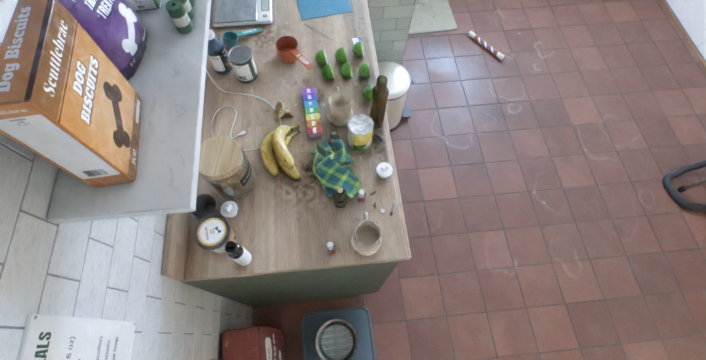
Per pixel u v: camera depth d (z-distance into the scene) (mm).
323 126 1188
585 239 1962
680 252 1934
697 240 1961
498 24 2611
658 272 1891
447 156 2169
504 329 1777
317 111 1181
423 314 1805
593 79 2408
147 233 853
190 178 580
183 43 696
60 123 422
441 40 2548
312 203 1077
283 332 1763
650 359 1723
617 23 2617
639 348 1743
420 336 1763
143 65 674
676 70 2440
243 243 1027
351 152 1148
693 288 1858
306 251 1018
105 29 583
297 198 1084
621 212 2026
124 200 564
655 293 1847
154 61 678
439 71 2434
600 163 2151
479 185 2092
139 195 567
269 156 1098
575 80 2404
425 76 2417
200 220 956
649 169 2136
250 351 1235
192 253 1016
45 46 417
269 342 1398
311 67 1218
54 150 465
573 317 1800
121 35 614
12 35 420
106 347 656
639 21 2625
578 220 2006
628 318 1798
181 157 595
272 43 1335
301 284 1266
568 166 2143
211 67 1288
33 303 519
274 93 1242
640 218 2012
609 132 2240
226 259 1009
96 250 665
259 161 1134
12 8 261
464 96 2350
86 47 496
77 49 475
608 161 2157
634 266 1903
